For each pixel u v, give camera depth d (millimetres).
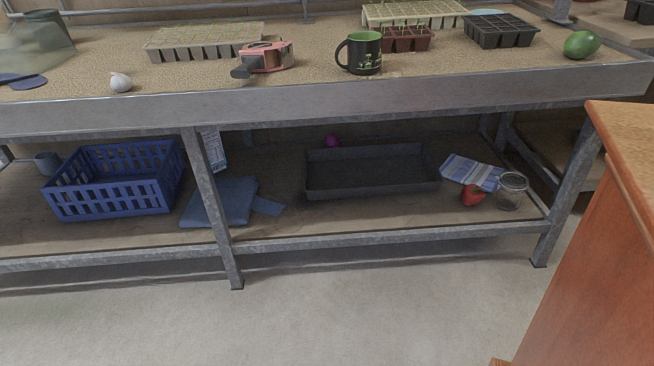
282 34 1318
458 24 1265
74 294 1410
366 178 1545
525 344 913
